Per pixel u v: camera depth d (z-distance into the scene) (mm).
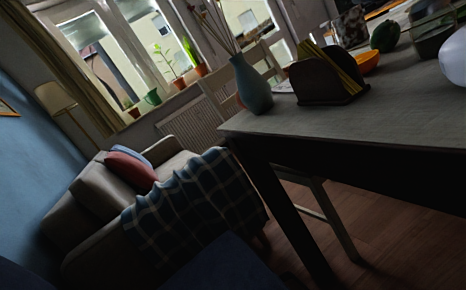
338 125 404
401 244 998
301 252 975
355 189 1371
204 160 1152
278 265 1212
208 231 1155
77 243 1097
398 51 550
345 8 3094
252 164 854
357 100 447
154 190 1126
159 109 2905
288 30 3490
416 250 958
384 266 960
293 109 595
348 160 405
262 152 689
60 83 2550
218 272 727
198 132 2960
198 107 2927
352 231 1155
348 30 770
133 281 1071
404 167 323
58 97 2301
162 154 2433
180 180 1084
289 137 470
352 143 341
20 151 1482
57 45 2342
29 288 688
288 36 3478
